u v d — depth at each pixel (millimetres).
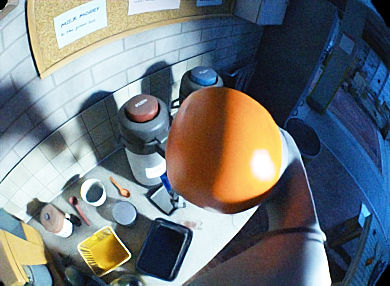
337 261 1217
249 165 135
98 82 527
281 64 1139
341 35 1482
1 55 163
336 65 1909
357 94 3752
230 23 782
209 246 624
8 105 276
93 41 395
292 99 1236
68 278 355
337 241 1269
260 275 73
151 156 547
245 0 628
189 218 683
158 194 723
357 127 2771
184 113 157
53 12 224
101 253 548
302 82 1085
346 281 556
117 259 548
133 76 628
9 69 220
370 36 2698
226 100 143
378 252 530
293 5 742
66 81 424
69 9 257
